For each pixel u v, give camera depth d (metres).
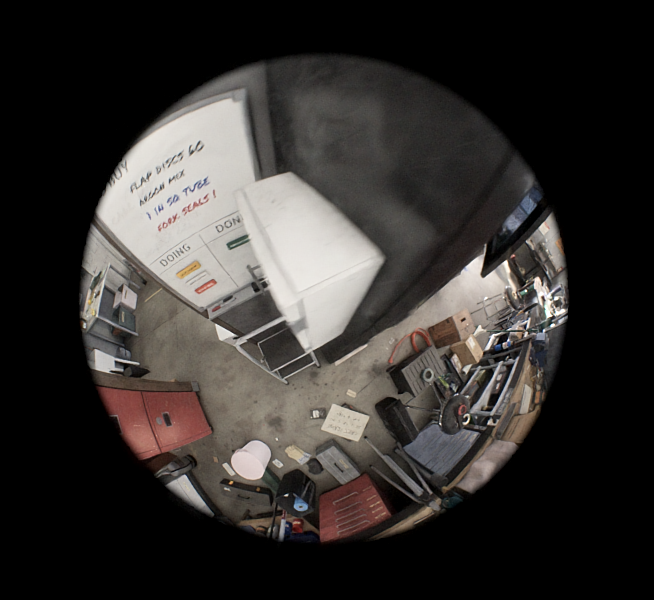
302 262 0.184
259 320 1.118
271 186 0.265
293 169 0.285
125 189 0.134
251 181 0.362
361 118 0.097
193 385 1.315
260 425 1.293
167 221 0.289
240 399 1.395
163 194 0.228
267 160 0.342
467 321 1.360
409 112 0.061
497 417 0.574
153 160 0.145
